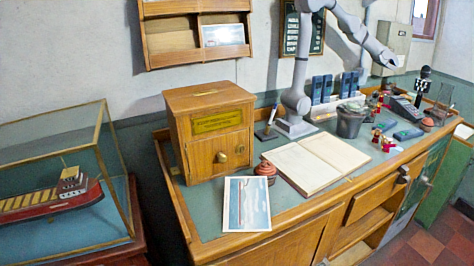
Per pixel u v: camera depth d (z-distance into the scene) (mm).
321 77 876
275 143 795
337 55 1019
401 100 993
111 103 686
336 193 569
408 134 786
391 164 663
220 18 712
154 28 639
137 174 834
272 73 907
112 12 575
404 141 781
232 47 718
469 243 1176
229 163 632
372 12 1004
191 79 775
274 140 813
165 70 722
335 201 562
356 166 646
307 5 658
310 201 550
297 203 545
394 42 1053
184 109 506
